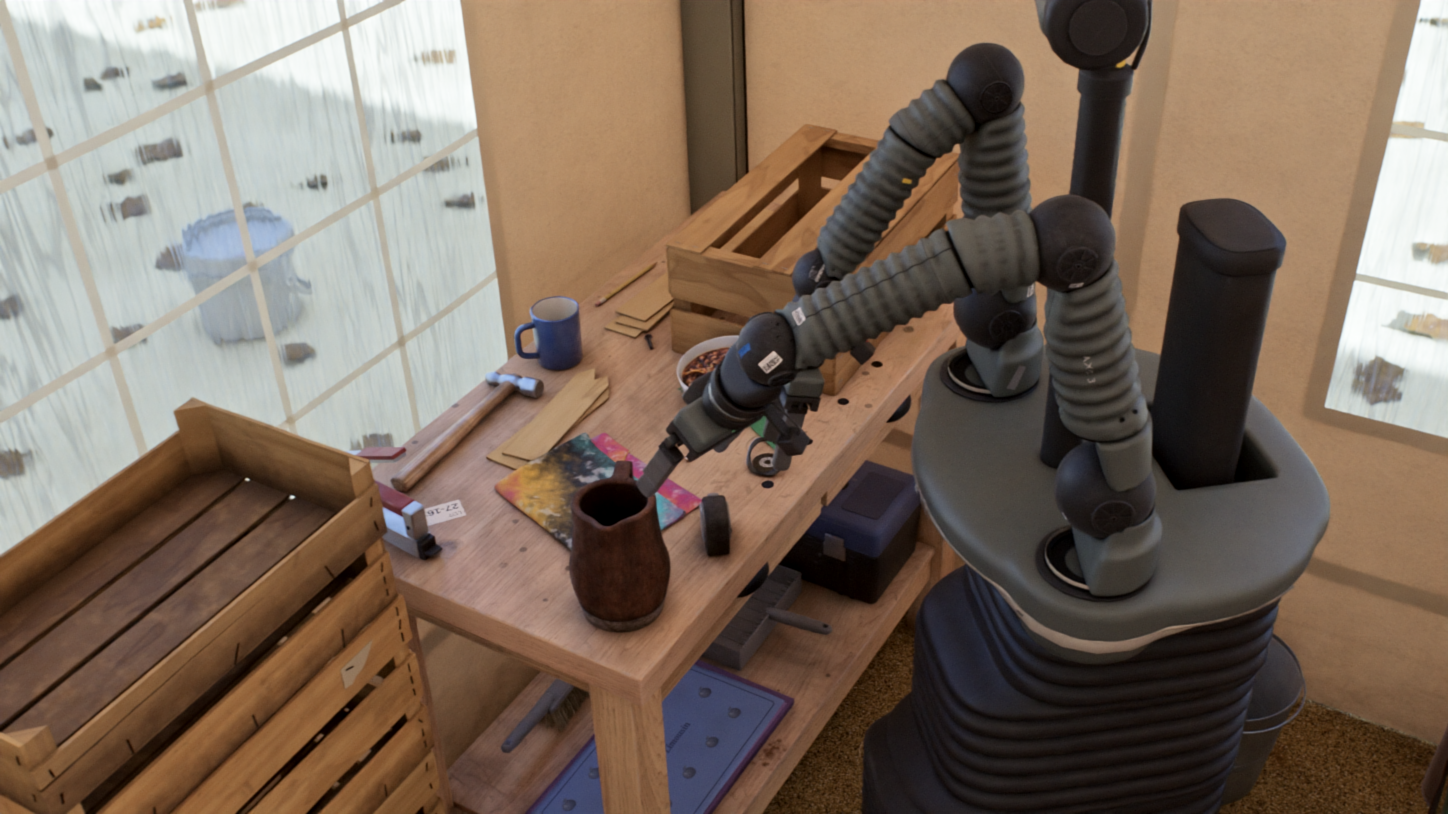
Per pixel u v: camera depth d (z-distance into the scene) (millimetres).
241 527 1813
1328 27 2289
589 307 2603
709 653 2753
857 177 1826
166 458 1857
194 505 1852
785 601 2840
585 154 2727
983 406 1966
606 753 2056
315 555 1695
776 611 2783
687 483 2186
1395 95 2287
